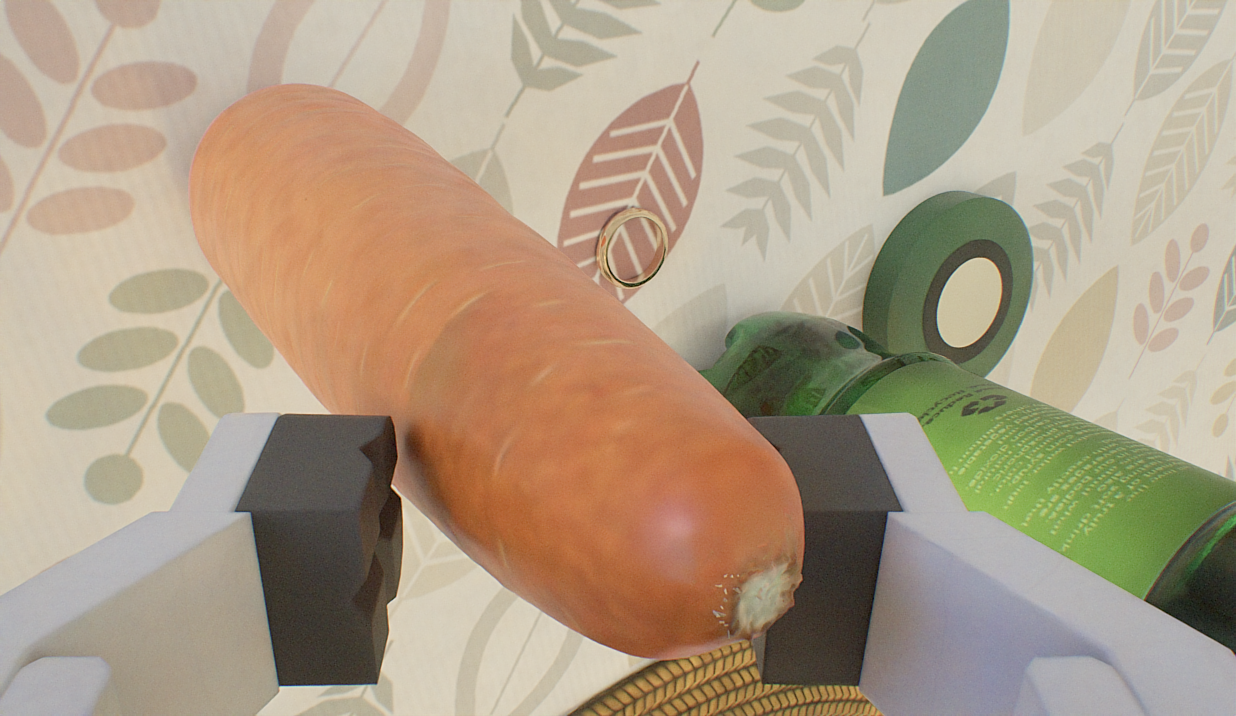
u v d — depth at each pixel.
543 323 0.090
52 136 0.213
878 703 0.088
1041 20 0.348
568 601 0.076
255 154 0.172
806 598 0.086
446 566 0.292
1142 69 0.383
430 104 0.251
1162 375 0.450
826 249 0.329
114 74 0.215
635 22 0.273
